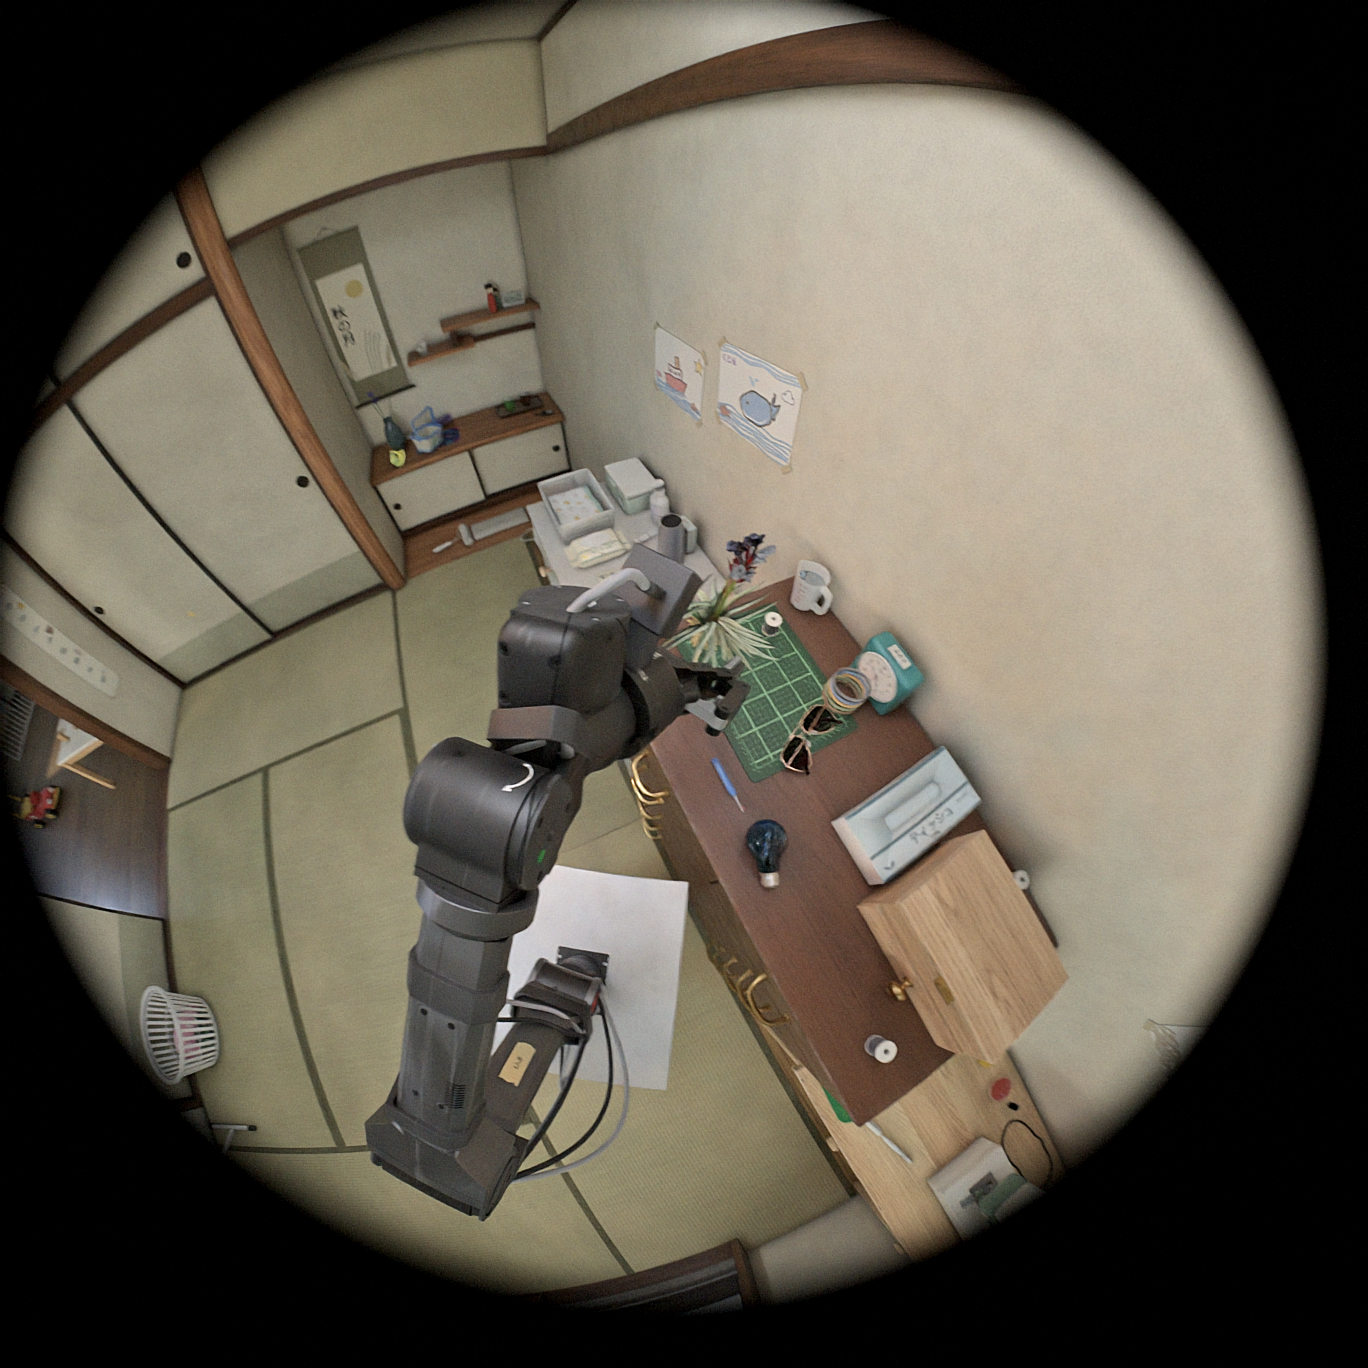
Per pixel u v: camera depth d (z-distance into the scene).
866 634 0.752
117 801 1.403
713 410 0.925
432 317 1.873
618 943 0.546
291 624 2.123
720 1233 0.678
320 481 1.568
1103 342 0.220
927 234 0.314
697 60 0.352
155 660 1.635
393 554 2.201
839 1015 0.442
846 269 0.439
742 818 0.608
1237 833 0.188
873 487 0.599
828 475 0.682
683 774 0.648
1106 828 0.364
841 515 0.695
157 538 1.258
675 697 0.285
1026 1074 0.507
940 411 0.434
